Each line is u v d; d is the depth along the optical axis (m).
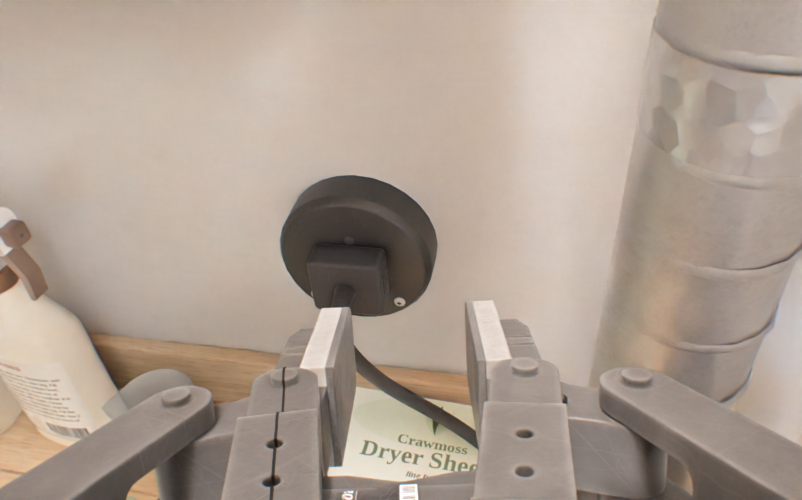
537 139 0.454
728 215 0.346
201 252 0.590
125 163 0.540
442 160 0.480
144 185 0.552
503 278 0.541
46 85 0.505
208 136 0.507
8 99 0.521
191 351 0.668
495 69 0.428
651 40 0.348
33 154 0.554
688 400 0.110
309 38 0.439
